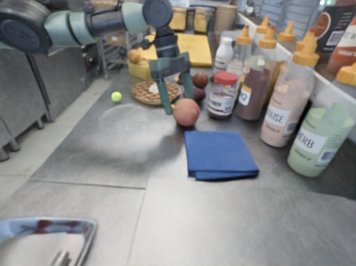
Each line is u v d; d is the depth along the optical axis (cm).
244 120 65.2
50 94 194.0
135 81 85.1
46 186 41.6
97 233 34.6
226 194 36.0
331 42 61.7
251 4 144.4
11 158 167.6
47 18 50.1
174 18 153.2
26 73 168.0
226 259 27.7
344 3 57.5
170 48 52.2
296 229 31.8
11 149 175.6
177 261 27.2
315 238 31.0
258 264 27.6
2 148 161.9
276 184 45.0
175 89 78.3
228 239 29.8
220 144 53.1
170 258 27.4
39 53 52.4
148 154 50.3
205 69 101.3
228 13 148.7
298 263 28.3
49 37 50.3
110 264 31.2
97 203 39.0
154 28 228.0
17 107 162.2
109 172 45.1
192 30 175.1
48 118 204.0
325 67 61.7
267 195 36.3
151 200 34.2
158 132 57.7
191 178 44.9
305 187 44.8
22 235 34.4
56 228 34.4
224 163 47.6
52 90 196.3
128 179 43.8
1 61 149.1
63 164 46.4
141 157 49.3
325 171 49.1
